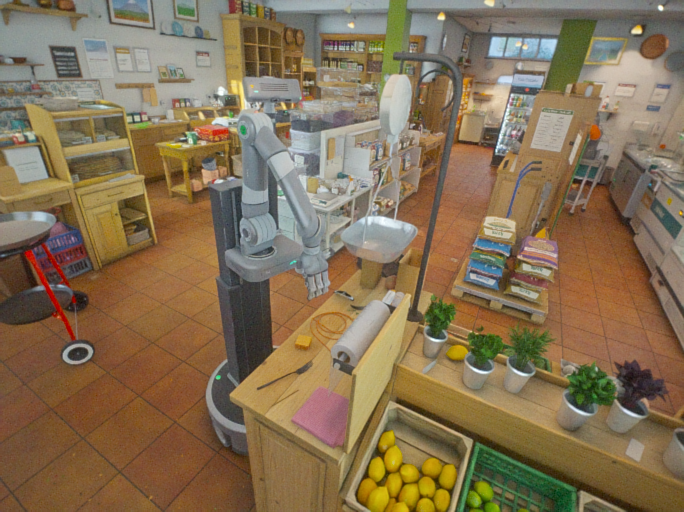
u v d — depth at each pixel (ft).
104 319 8.618
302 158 13.000
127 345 7.889
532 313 9.506
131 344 7.925
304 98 23.524
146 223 11.936
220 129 16.173
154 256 11.519
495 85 33.007
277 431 3.479
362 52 26.567
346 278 11.000
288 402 3.498
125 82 16.789
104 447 5.770
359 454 3.612
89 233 10.067
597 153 16.302
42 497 5.019
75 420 6.163
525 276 9.529
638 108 21.585
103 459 5.591
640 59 20.614
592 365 3.132
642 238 13.876
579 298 10.725
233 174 18.166
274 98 4.120
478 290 9.965
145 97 17.700
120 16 15.667
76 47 14.587
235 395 3.533
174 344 8.014
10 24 12.522
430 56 3.422
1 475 5.235
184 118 19.093
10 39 12.652
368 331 3.059
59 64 14.222
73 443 5.787
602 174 23.346
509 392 3.621
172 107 19.384
